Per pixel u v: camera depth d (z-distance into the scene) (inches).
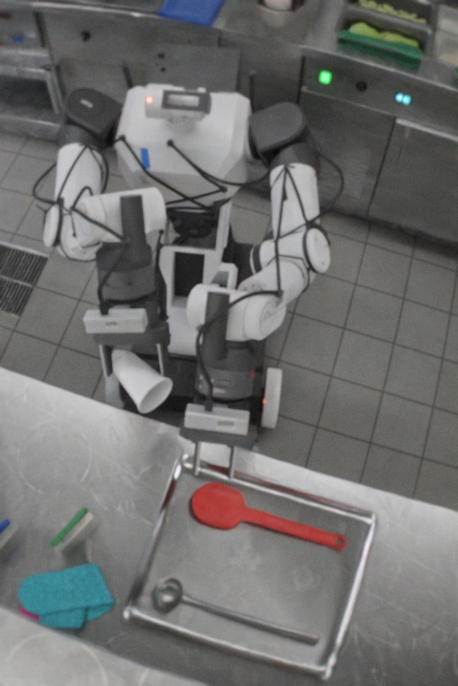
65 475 51.98
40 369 94.15
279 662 45.42
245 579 48.41
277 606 47.47
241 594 47.91
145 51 83.01
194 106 45.07
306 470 52.12
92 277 100.50
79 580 47.48
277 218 48.16
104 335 40.29
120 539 49.83
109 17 77.58
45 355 95.08
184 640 45.76
